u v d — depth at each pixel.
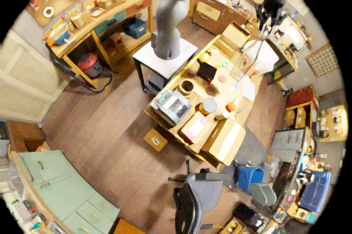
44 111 1.254
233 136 0.537
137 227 1.193
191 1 1.548
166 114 0.479
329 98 0.767
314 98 1.016
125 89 1.518
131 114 1.469
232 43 0.734
